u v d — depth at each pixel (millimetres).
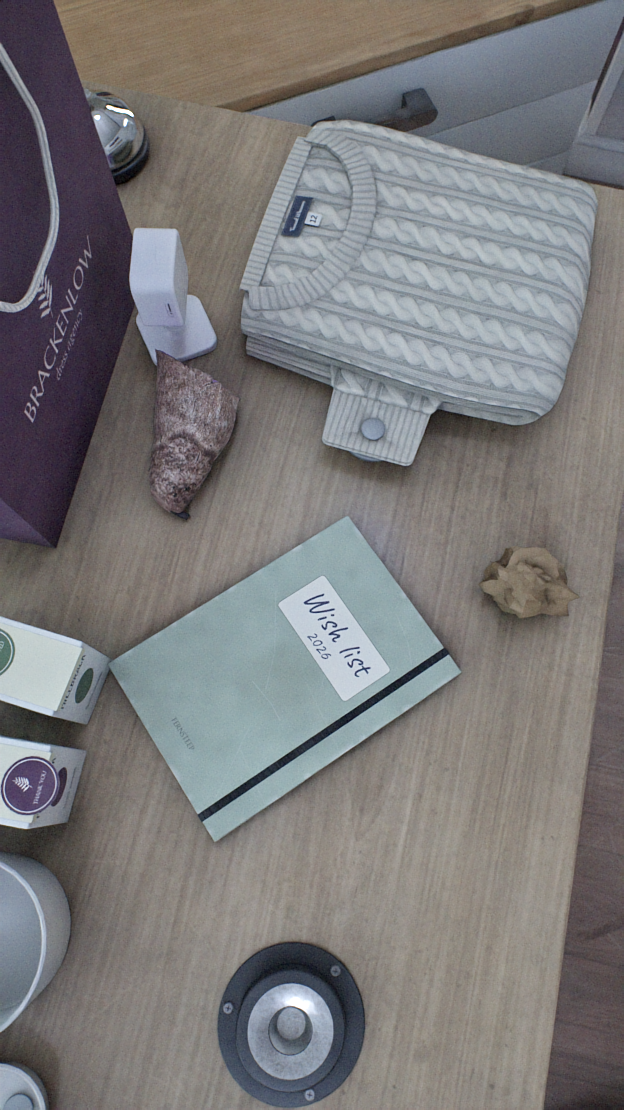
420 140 635
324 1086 471
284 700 529
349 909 504
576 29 985
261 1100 468
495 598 550
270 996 471
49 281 476
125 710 537
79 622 554
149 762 527
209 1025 482
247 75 882
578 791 530
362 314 577
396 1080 476
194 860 510
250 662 536
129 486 586
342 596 552
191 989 487
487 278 588
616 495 596
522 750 537
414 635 545
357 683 534
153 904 501
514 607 527
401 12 917
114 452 594
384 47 900
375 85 933
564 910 508
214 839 501
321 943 497
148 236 535
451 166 623
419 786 528
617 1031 1306
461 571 574
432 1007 489
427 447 603
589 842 1394
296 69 887
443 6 922
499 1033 485
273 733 522
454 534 582
